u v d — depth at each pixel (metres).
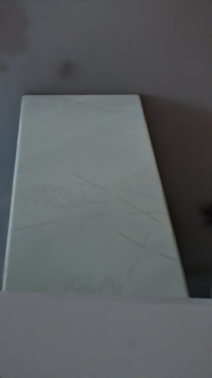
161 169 0.241
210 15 0.222
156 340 0.066
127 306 0.073
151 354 0.063
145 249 0.155
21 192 0.175
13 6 0.218
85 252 0.154
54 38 0.222
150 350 0.064
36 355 0.062
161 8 0.221
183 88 0.231
